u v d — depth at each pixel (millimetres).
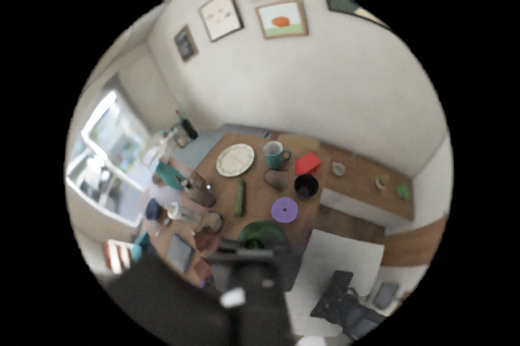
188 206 500
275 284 73
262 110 996
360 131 626
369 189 601
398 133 384
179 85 1111
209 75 848
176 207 333
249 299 52
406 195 390
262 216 409
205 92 1084
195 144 786
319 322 111
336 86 497
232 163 577
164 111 1354
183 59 689
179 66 803
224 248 112
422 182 271
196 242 372
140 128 1123
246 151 599
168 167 474
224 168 568
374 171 653
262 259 98
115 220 830
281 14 210
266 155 450
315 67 469
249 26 345
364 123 558
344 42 225
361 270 186
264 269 89
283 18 235
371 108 443
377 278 355
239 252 107
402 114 277
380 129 491
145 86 854
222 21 305
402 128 334
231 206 457
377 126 495
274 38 396
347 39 196
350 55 274
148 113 1120
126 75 449
